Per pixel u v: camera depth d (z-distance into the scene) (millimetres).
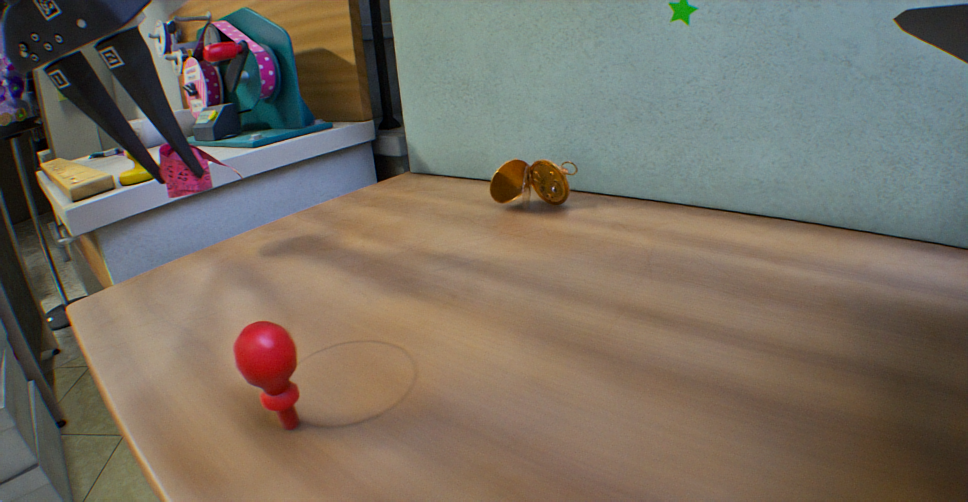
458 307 273
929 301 214
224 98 707
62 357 1720
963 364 162
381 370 222
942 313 201
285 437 180
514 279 300
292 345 175
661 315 244
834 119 299
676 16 345
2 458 785
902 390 159
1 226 1417
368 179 677
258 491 153
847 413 157
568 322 248
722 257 299
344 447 175
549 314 257
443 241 369
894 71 260
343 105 655
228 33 579
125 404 198
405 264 335
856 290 238
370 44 853
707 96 353
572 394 195
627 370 206
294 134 576
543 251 336
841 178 309
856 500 120
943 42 89
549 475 156
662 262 302
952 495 108
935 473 118
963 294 212
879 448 136
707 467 149
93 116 289
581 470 156
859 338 198
